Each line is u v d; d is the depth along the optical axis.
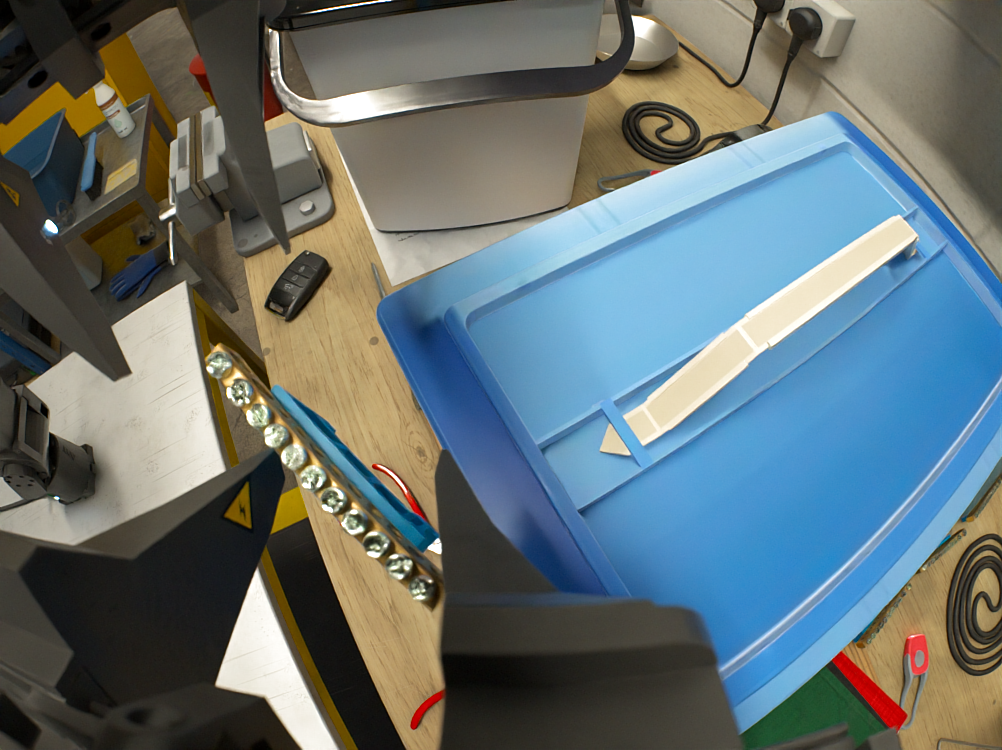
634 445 0.187
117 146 1.125
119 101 1.052
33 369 1.223
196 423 0.429
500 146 0.440
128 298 1.371
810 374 0.205
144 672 0.066
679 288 0.226
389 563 0.102
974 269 0.216
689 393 0.185
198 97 2.156
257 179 0.093
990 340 0.206
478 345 0.219
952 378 0.198
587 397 0.206
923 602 0.367
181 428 0.427
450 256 0.536
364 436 0.459
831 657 0.150
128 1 0.076
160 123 1.270
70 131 1.044
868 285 0.224
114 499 0.398
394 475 0.434
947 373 0.200
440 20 0.308
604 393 0.206
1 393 0.270
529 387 0.209
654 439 0.192
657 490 0.188
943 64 0.351
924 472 0.181
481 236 0.545
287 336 0.504
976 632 0.339
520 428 0.193
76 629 0.052
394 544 0.106
